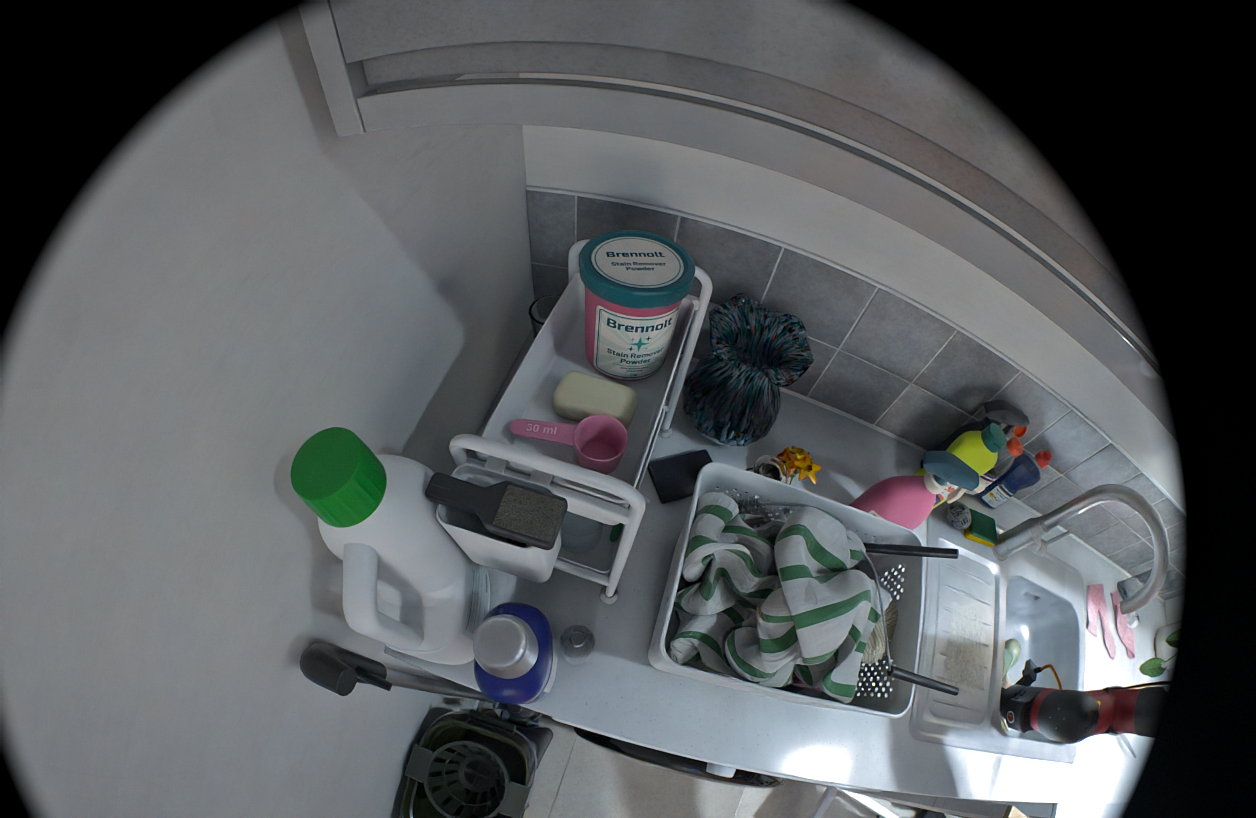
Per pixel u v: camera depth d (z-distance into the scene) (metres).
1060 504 0.648
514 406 0.454
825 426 0.760
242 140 0.152
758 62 0.118
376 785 0.706
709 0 0.094
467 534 0.370
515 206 0.549
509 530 0.350
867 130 0.134
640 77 0.152
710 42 0.115
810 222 0.465
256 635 0.343
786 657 0.423
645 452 0.402
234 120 0.137
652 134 0.176
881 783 0.556
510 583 0.662
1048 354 0.419
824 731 0.589
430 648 0.481
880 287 0.498
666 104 0.157
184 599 0.250
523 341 0.810
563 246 0.642
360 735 0.606
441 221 0.405
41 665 0.130
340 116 0.182
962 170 0.124
